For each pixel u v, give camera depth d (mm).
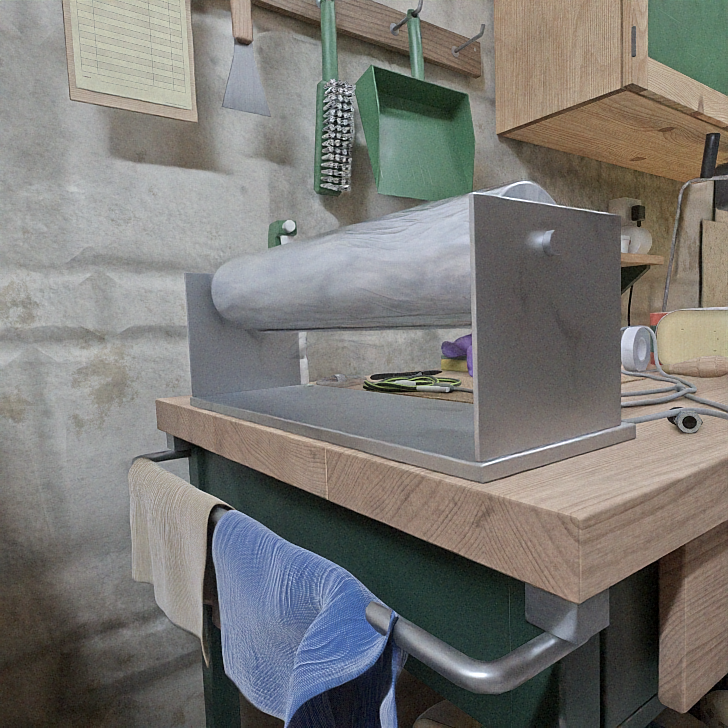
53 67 743
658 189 1711
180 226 851
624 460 368
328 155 925
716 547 391
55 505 767
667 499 321
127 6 743
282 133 947
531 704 339
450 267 376
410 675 1177
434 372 989
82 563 791
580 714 331
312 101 978
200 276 707
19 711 752
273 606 396
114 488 810
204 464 774
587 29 1059
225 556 465
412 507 366
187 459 872
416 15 1005
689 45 1135
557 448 368
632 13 994
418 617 430
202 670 903
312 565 370
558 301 369
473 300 323
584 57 1068
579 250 380
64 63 750
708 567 384
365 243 451
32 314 739
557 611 287
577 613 278
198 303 707
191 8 846
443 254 378
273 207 943
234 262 681
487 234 325
